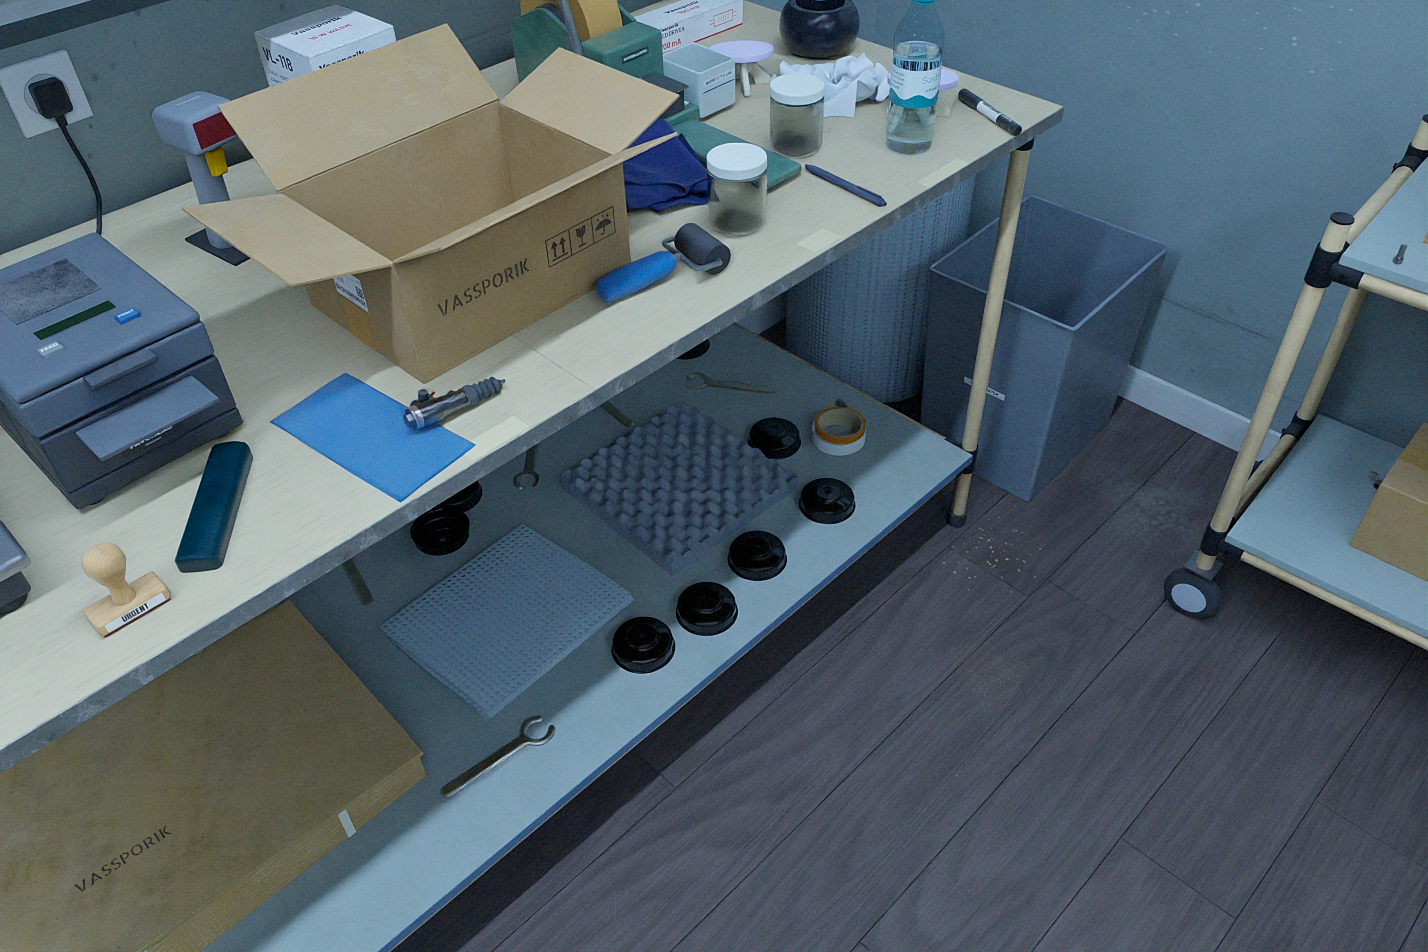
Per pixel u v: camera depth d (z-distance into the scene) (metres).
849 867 1.686
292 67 1.388
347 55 1.385
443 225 1.374
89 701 0.895
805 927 1.619
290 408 1.151
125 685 0.913
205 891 1.383
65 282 1.072
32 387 0.955
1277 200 2.034
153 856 1.419
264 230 1.104
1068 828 1.724
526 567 1.880
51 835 1.444
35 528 1.034
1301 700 1.887
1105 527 2.194
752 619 1.786
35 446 1.008
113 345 0.995
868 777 1.798
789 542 1.908
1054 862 1.684
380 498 1.053
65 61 1.353
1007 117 1.572
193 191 1.500
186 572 0.987
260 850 1.422
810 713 1.890
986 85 1.686
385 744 1.534
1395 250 1.509
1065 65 2.198
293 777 1.499
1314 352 2.129
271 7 1.508
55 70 1.350
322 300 1.260
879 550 2.163
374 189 1.278
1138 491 2.266
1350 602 1.782
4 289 1.065
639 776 1.809
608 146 1.251
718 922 1.628
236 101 1.198
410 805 1.555
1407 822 1.719
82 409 0.994
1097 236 2.218
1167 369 2.381
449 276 1.137
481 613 1.808
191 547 0.985
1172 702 1.890
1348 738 1.830
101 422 1.006
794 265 1.332
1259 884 1.655
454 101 1.318
